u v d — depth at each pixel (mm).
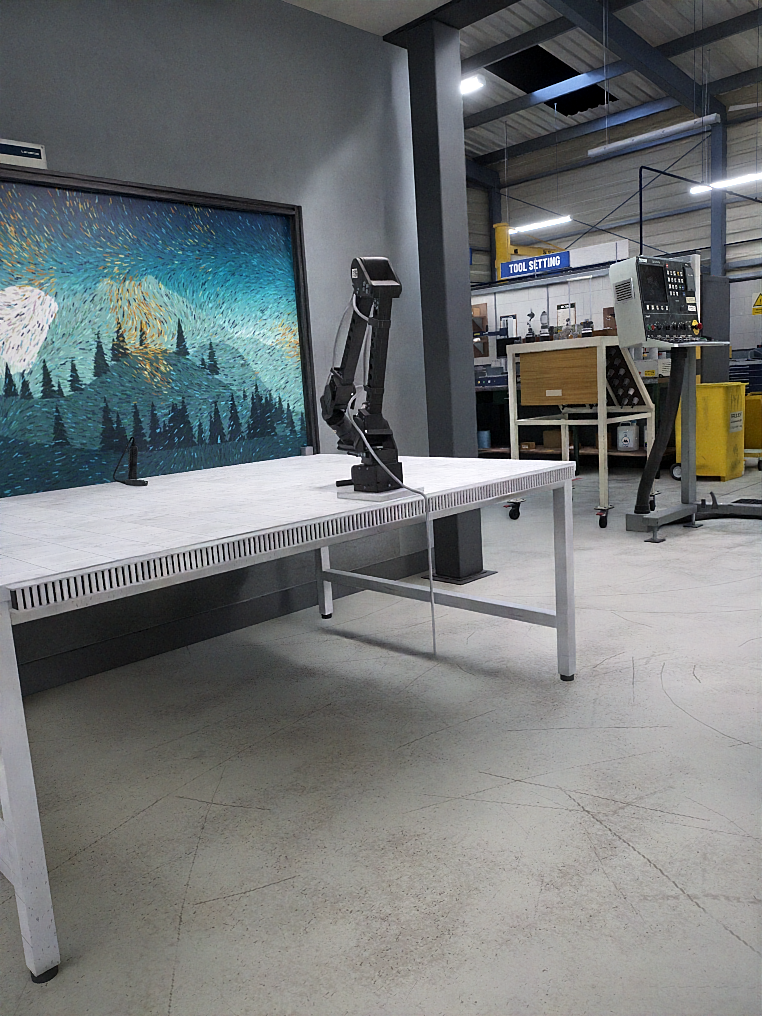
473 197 15766
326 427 3671
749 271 12776
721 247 12852
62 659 2855
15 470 2535
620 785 1930
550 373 5193
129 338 2777
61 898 1630
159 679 2856
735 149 12634
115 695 2729
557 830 1758
